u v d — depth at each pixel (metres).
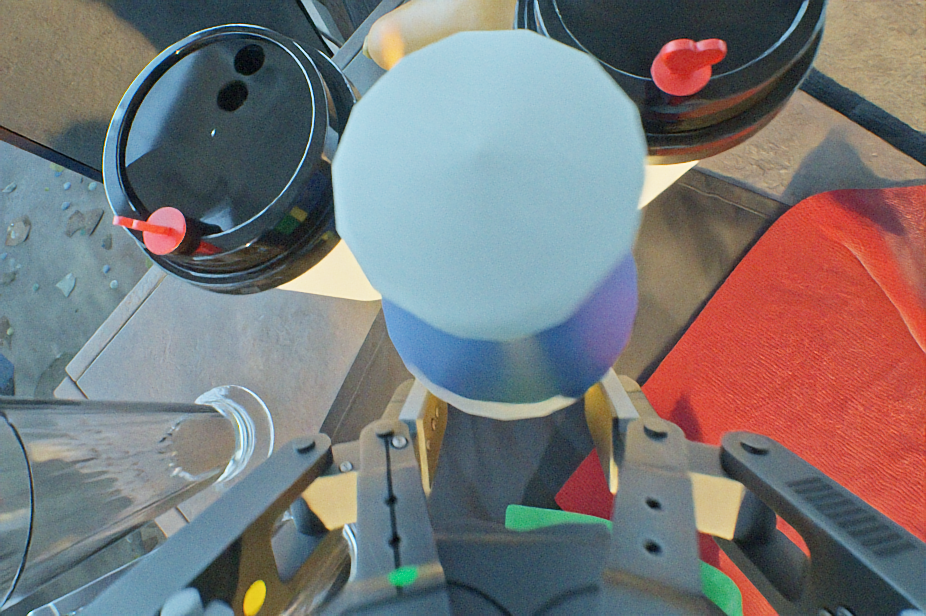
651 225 0.242
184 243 0.122
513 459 0.233
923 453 0.205
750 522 0.085
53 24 0.509
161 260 0.137
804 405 0.216
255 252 0.125
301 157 0.124
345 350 0.256
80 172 0.647
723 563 0.210
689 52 0.098
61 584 1.257
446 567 0.065
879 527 0.065
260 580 0.078
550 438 0.231
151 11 0.583
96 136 0.631
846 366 0.216
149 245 0.121
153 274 0.283
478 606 0.059
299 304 0.265
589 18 0.119
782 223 0.230
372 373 0.251
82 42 0.545
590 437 0.228
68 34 0.528
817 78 0.255
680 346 0.228
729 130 0.118
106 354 0.279
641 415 0.110
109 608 0.061
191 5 0.617
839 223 0.221
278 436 0.254
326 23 1.593
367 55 0.273
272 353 0.263
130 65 0.606
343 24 0.745
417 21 0.237
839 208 0.221
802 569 0.080
